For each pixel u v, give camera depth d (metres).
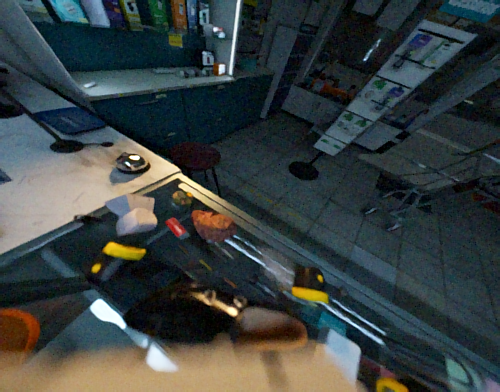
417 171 2.735
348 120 1.240
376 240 1.606
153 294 0.294
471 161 3.582
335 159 2.418
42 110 0.550
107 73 0.982
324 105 2.606
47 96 0.601
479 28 1.676
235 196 1.581
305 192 1.827
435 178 2.712
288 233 1.444
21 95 0.575
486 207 2.463
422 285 1.399
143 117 1.082
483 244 1.908
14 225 0.327
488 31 1.663
